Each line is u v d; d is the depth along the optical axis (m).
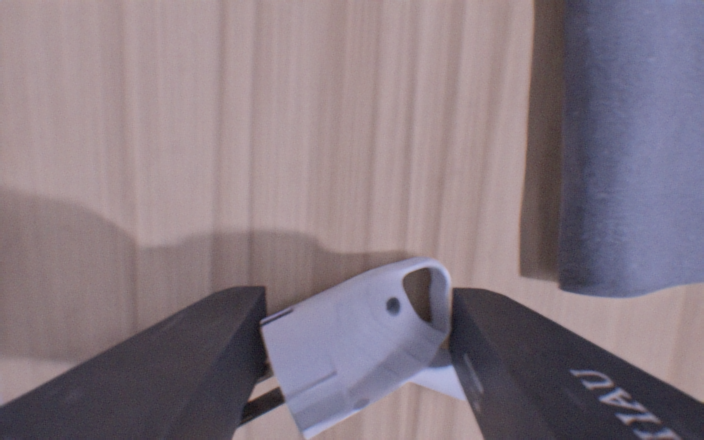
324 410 0.092
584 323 0.126
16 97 0.114
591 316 0.125
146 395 0.064
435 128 0.116
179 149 0.117
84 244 0.121
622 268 0.102
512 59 0.113
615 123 0.099
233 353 0.085
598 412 0.060
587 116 0.103
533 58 0.113
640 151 0.100
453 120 0.115
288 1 0.110
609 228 0.102
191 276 0.123
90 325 0.125
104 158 0.117
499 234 0.121
